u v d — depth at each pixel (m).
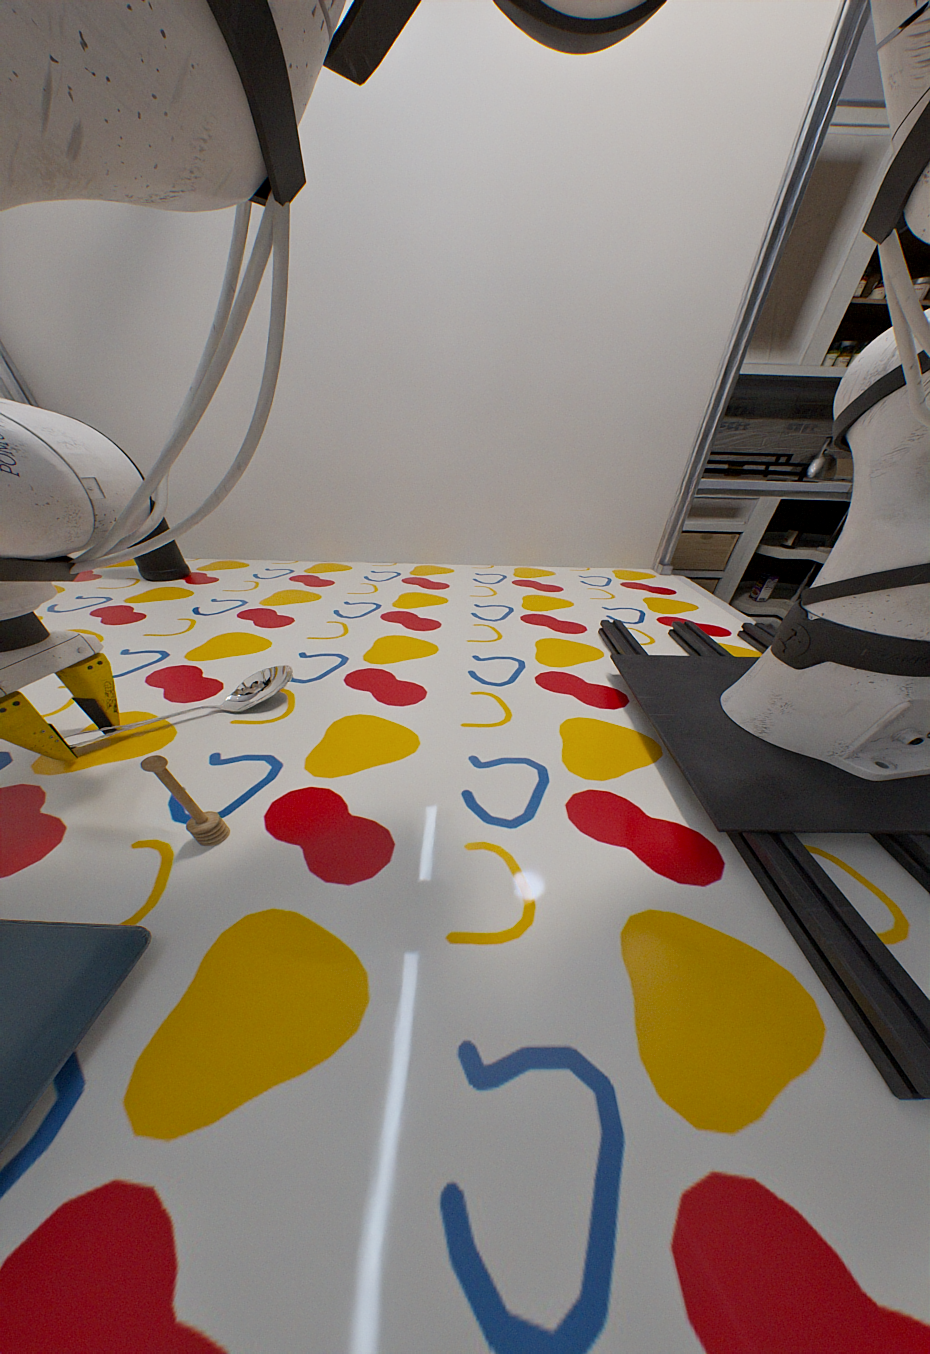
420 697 0.483
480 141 0.595
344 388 0.788
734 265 0.681
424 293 0.701
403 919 0.257
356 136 0.591
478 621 0.698
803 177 0.602
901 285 0.219
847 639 0.309
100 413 0.811
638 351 0.754
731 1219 0.159
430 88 0.565
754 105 0.576
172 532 0.243
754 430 2.076
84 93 0.117
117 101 0.122
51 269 0.678
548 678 0.531
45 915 0.253
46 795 0.337
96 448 0.232
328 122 0.583
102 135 0.126
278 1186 0.163
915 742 0.330
